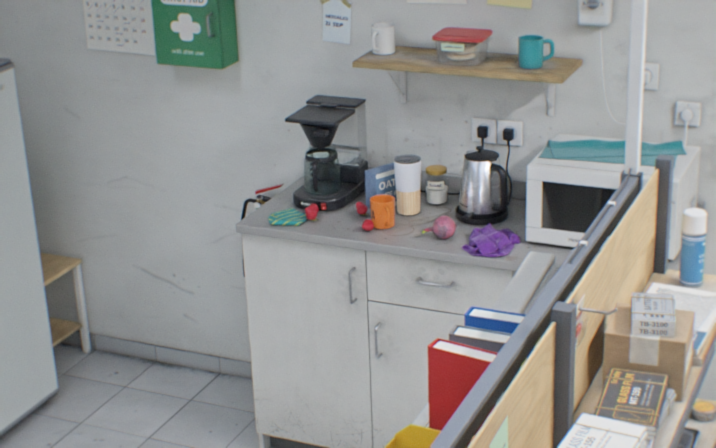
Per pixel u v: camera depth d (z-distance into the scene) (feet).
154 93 15.966
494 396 5.872
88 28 16.004
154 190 16.503
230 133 15.715
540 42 13.139
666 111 13.394
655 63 13.242
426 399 13.896
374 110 14.792
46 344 16.108
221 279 16.570
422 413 7.539
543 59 13.314
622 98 13.537
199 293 16.801
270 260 14.089
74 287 17.662
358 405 14.300
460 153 14.538
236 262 16.375
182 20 14.943
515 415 5.766
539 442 6.227
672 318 6.820
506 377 6.016
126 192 16.702
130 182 16.617
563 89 13.769
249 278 14.294
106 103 16.324
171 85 15.820
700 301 7.810
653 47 13.212
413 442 7.078
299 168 15.487
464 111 14.334
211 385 16.788
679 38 13.070
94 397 16.608
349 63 14.709
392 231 13.644
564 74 13.008
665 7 13.017
